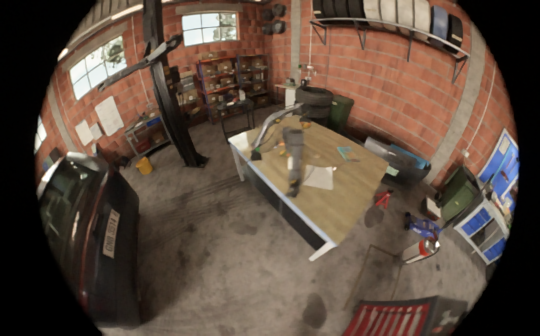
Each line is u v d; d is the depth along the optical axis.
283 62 3.307
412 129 1.717
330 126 2.595
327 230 0.715
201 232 1.355
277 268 1.109
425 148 1.607
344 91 2.523
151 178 1.967
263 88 4.163
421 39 0.701
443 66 0.694
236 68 3.261
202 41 2.353
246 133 1.553
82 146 1.062
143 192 1.707
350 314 0.667
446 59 0.573
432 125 1.344
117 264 0.404
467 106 0.587
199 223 1.439
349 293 0.840
